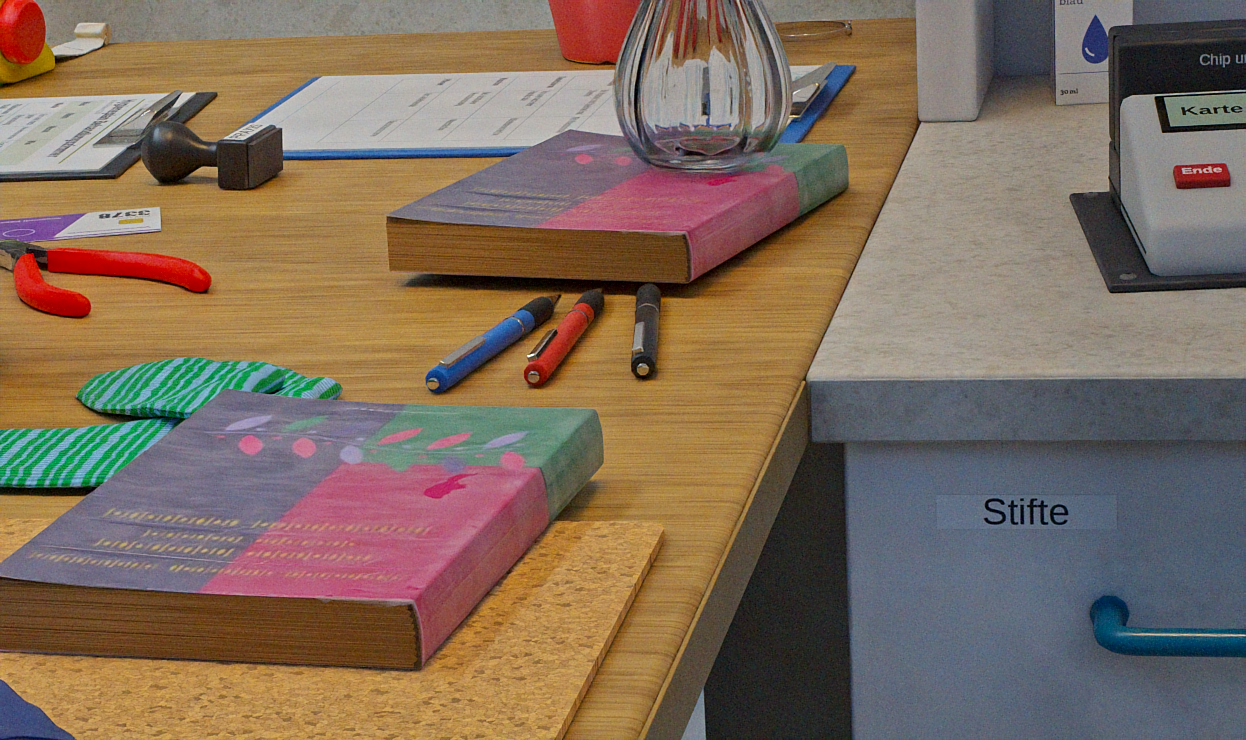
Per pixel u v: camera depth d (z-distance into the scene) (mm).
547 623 1129
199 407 1359
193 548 1156
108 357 1517
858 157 1790
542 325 1513
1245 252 1489
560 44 2116
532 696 1066
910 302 1502
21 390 1475
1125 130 1565
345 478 1220
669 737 1092
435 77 2069
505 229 1567
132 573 1134
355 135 1921
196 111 2040
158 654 1124
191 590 1116
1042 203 1661
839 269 1568
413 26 3684
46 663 1129
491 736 1037
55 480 1324
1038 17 1955
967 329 1453
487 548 1156
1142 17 1941
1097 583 1426
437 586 1110
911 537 1440
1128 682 1435
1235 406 1370
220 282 1634
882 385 1403
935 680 1455
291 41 2255
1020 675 1446
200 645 1118
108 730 1066
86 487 1326
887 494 1437
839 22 2139
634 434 1344
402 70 2125
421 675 1092
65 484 1322
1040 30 1957
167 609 1118
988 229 1619
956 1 1836
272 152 1844
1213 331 1421
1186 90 1582
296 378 1446
